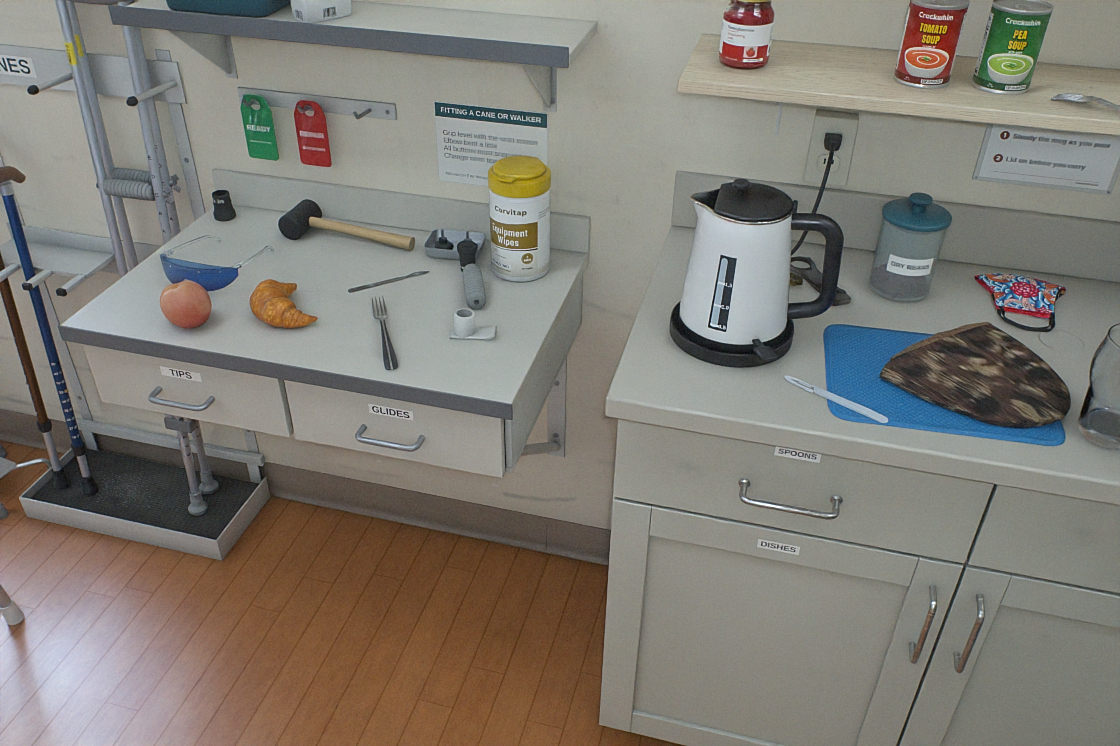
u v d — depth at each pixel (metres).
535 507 2.224
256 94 1.787
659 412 1.278
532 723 1.901
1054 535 1.270
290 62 1.742
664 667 1.648
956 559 1.336
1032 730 1.498
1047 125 1.242
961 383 1.280
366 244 1.806
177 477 2.421
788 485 1.341
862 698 1.560
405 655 2.033
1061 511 1.245
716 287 1.305
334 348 1.519
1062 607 1.335
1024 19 1.237
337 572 2.222
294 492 2.416
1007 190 1.532
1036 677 1.432
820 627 1.493
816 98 1.300
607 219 1.751
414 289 1.671
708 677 1.632
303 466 2.358
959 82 1.334
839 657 1.520
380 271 1.722
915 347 1.357
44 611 2.121
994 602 1.362
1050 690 1.440
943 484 1.270
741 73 1.357
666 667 1.646
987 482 1.204
